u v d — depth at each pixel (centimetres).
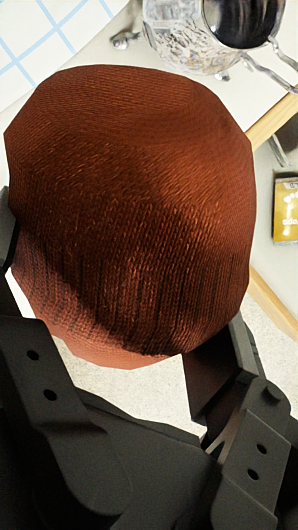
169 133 14.5
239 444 12.9
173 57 37.4
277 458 13.3
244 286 18.2
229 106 44.2
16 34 39.0
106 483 9.8
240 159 15.3
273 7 33.9
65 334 18.4
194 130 14.7
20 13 38.8
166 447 12.6
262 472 12.6
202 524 10.6
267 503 12.0
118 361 18.7
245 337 18.0
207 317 16.8
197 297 16.0
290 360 159.5
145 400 150.8
